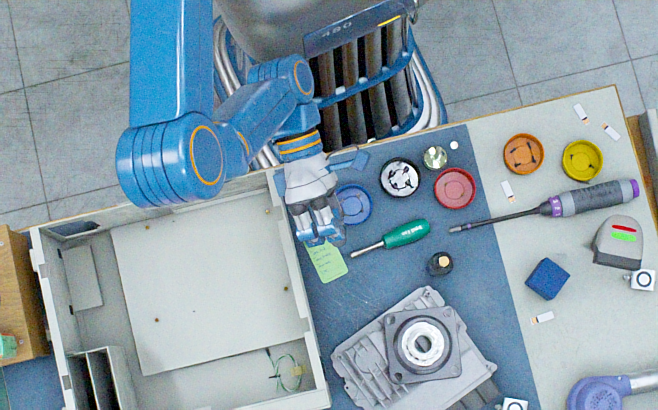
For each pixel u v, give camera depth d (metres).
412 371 1.723
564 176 1.824
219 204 1.806
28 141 2.652
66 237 1.794
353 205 1.818
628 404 1.766
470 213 1.816
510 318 1.789
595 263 1.669
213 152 1.163
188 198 1.145
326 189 1.425
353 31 1.577
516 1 2.678
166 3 1.171
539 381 1.775
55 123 2.657
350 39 1.612
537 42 2.662
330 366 1.783
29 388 1.788
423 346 1.749
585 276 1.798
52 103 2.664
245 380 1.781
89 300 1.790
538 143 1.817
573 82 2.645
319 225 1.434
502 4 2.678
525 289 1.797
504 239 1.810
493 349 1.782
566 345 1.782
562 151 1.830
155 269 1.792
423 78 2.465
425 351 1.748
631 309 1.789
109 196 2.627
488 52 2.661
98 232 1.815
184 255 1.795
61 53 2.683
